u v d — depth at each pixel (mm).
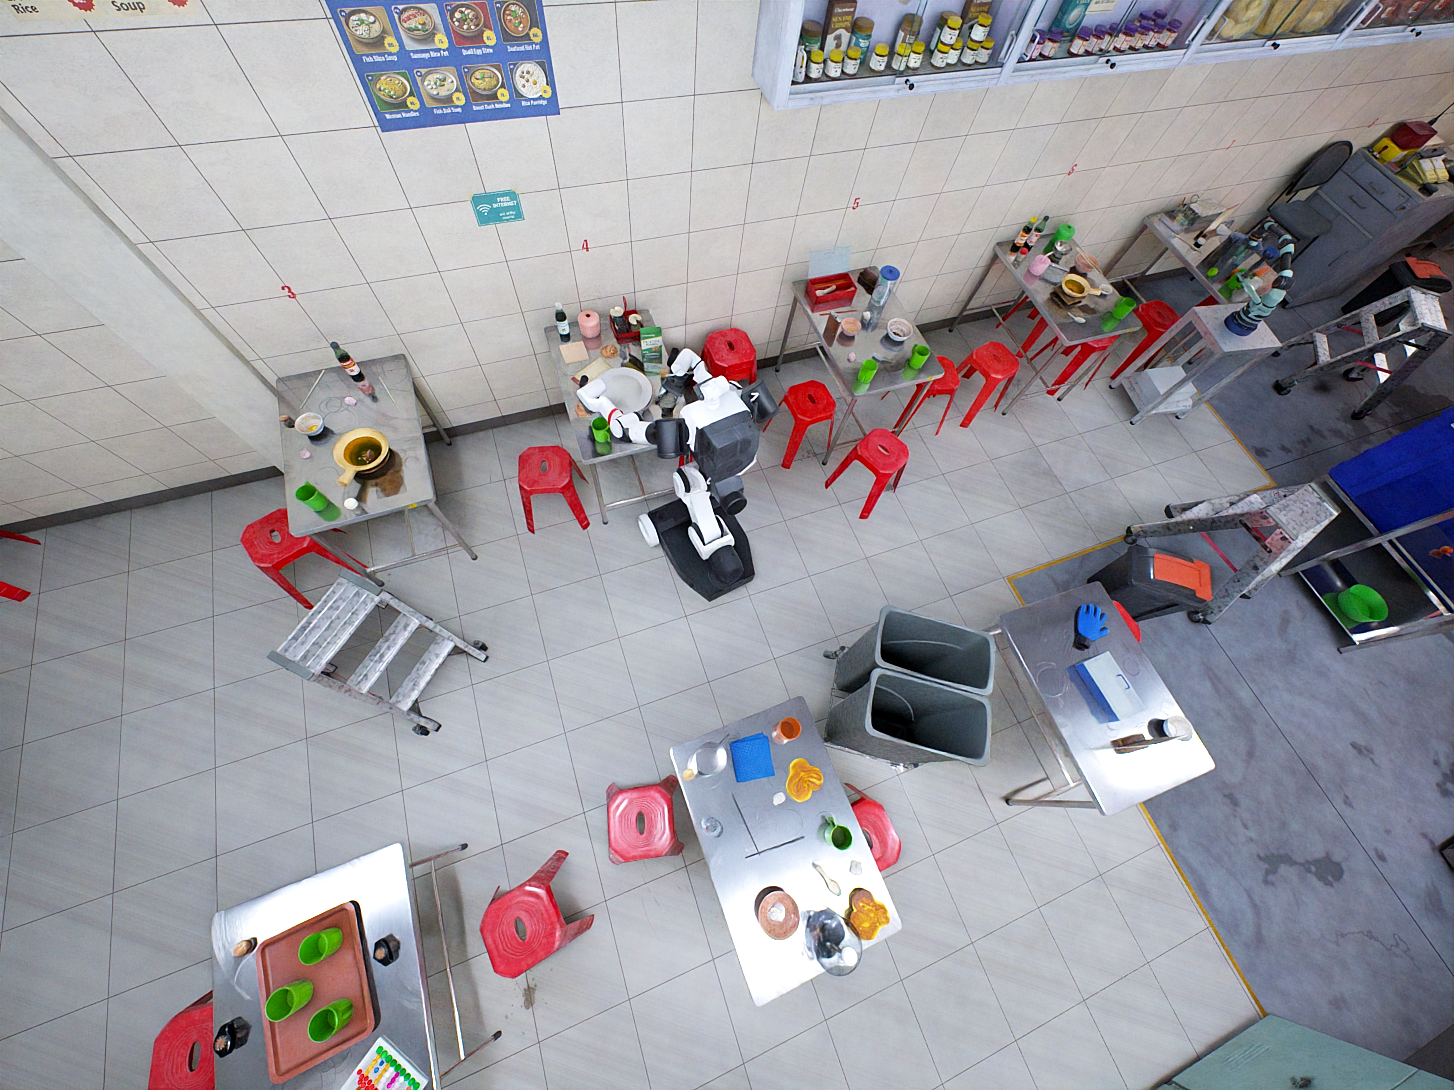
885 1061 2431
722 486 2432
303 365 2696
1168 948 2720
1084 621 2540
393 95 1906
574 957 2474
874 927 1942
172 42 1626
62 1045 2197
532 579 3172
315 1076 1686
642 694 2970
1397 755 3250
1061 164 3257
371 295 2505
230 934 1804
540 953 2105
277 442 2978
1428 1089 1993
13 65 1560
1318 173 4137
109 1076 2174
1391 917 2880
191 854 2490
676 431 2151
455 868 2567
